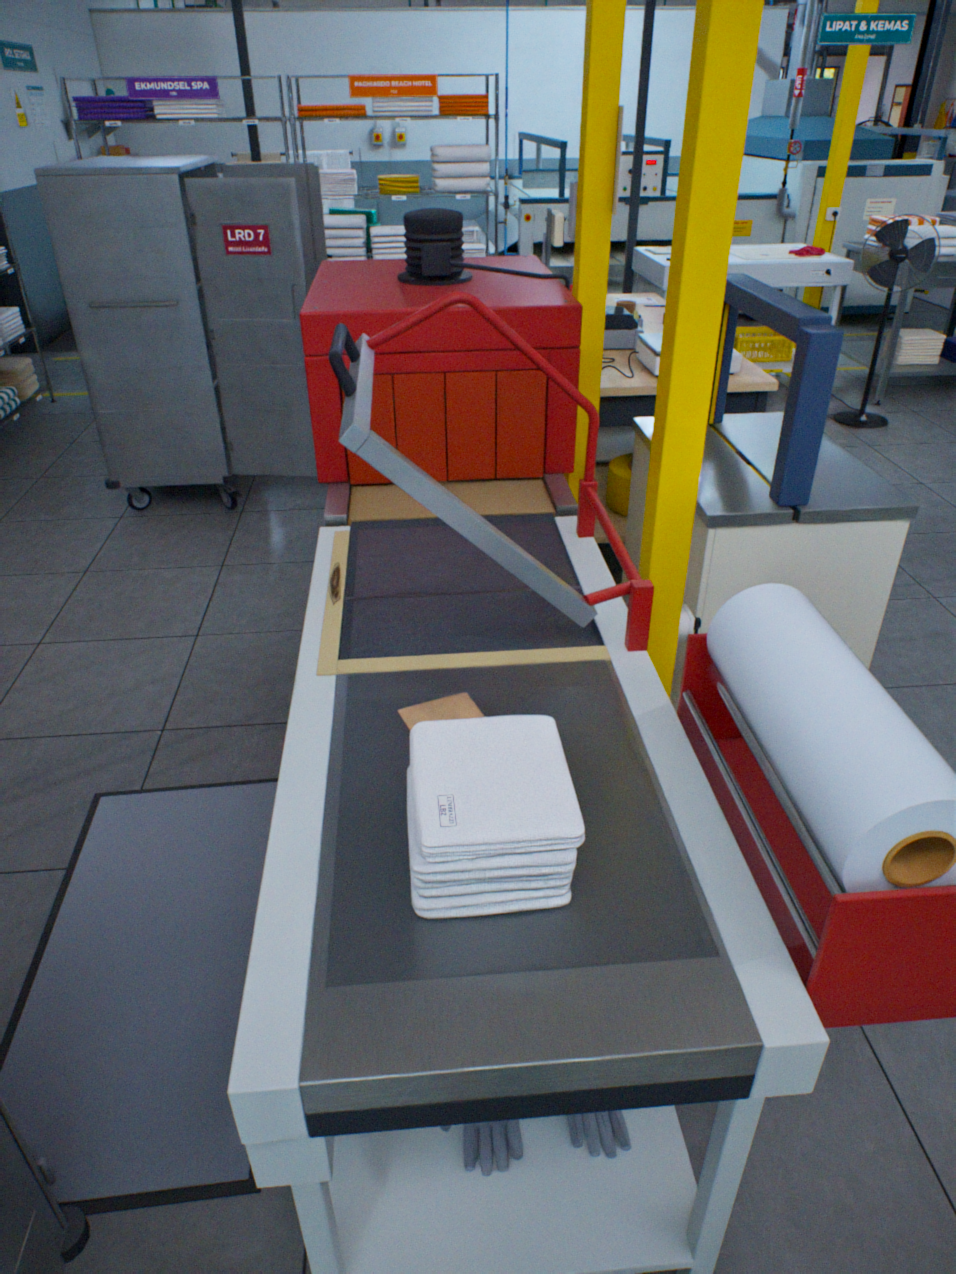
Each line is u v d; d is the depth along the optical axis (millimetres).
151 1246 1564
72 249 3685
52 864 2355
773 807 1402
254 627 3414
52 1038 1905
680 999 1025
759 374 3349
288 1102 957
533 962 1142
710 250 1798
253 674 3131
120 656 3243
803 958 1155
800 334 2190
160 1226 1592
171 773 2672
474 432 2341
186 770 2683
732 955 1082
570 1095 996
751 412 3359
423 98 4923
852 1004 1064
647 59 5417
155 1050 1879
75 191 3573
